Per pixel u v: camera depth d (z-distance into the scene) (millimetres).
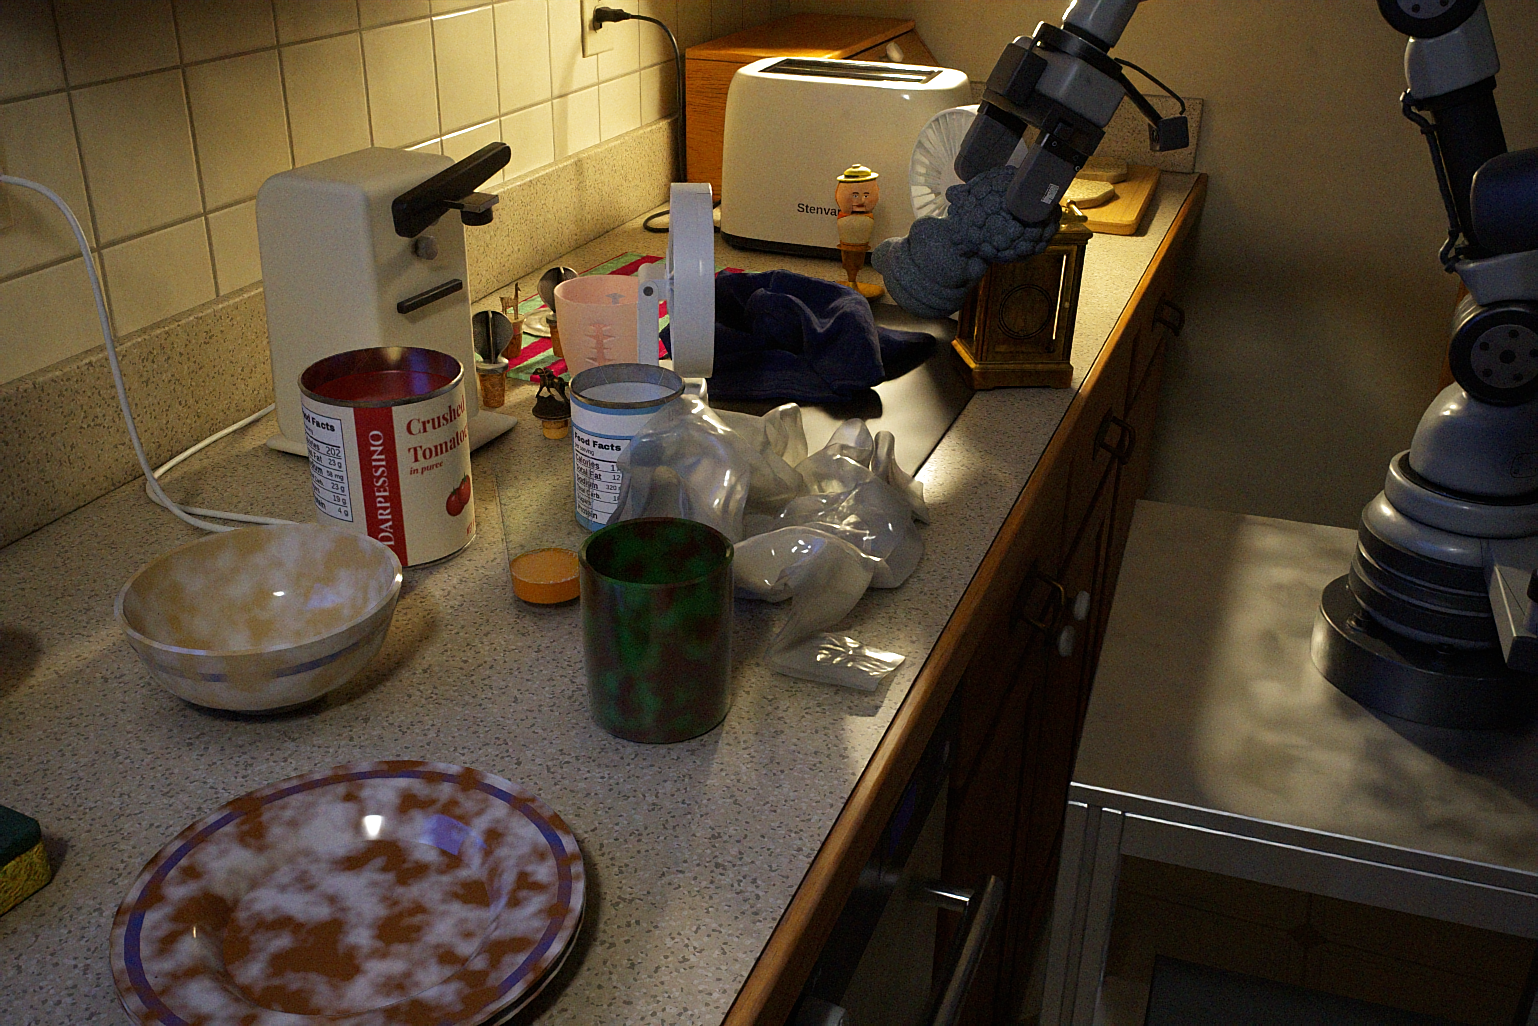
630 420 953
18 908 656
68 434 1002
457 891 651
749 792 741
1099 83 1048
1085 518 1602
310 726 788
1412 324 2028
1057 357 1258
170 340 1077
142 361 1055
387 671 839
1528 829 994
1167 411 2205
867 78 1583
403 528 935
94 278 887
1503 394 1041
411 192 1003
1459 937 1988
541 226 1558
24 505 977
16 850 649
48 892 665
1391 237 1993
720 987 618
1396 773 1050
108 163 1013
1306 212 2020
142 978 583
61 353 1003
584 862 690
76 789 735
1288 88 1965
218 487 1060
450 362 972
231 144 1123
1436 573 1078
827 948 784
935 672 847
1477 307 1039
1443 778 1046
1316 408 2123
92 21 980
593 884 676
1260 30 1949
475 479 1079
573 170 1603
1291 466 2170
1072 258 1220
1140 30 2003
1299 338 2091
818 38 1867
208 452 1116
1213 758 1064
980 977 1412
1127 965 1930
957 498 1062
